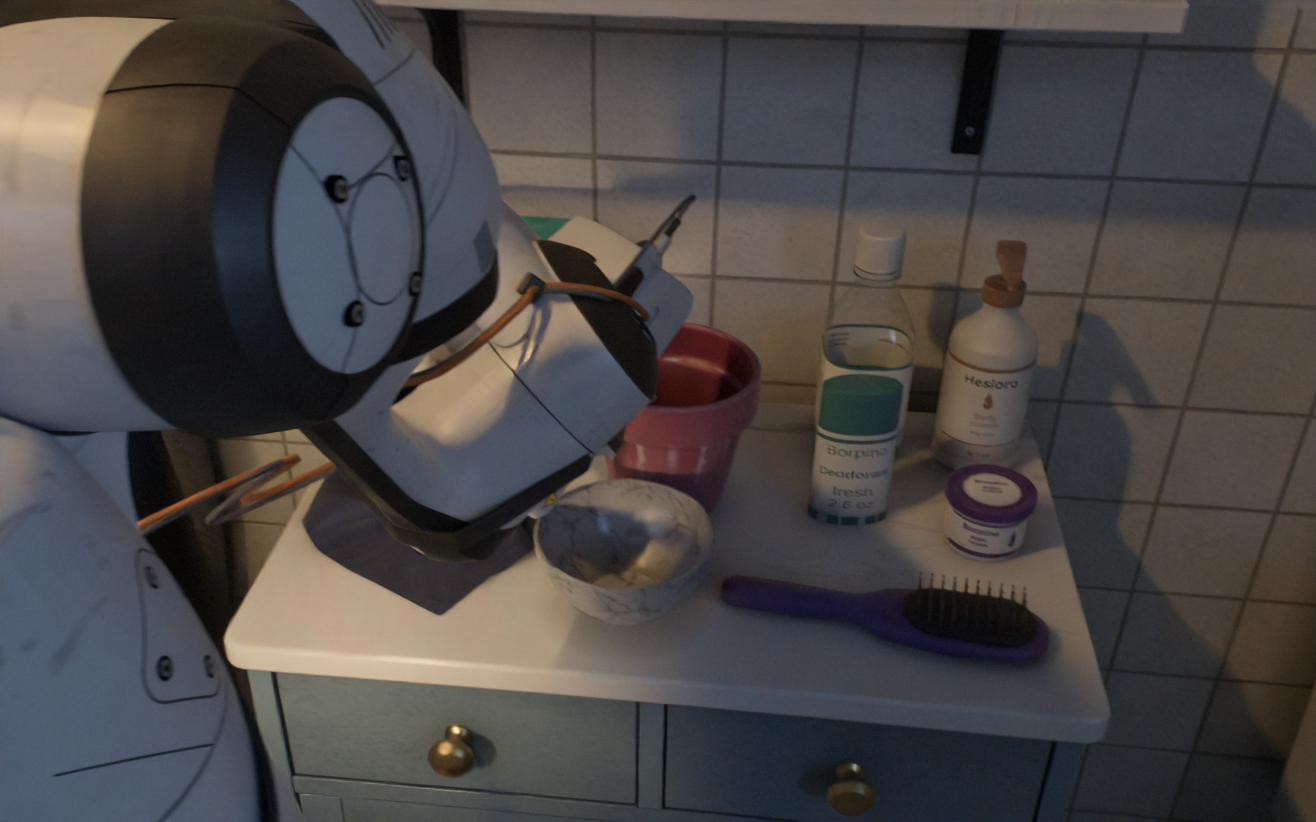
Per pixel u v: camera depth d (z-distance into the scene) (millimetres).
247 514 1377
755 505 1059
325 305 304
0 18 320
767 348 1195
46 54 303
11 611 300
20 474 311
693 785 961
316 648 913
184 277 284
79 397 315
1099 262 1114
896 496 1071
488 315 687
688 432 956
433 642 918
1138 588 1298
